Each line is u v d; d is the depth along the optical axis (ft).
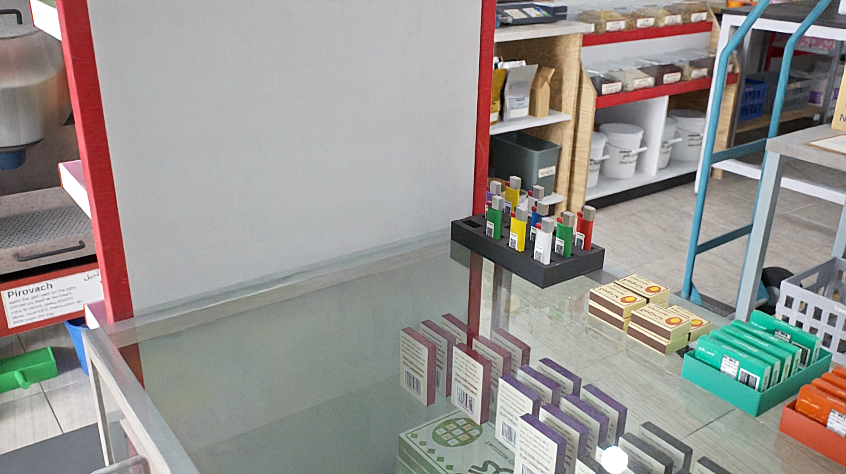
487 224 3.357
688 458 2.753
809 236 11.342
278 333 3.353
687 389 7.674
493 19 3.457
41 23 3.148
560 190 11.724
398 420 3.978
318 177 3.209
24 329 6.922
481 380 3.258
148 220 2.841
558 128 11.471
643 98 11.681
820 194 11.128
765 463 6.667
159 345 3.036
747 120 14.569
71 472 6.400
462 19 3.373
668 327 2.635
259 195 3.076
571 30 10.435
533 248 3.241
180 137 2.808
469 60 3.471
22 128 6.821
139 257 2.868
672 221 11.797
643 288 2.902
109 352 2.663
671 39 12.622
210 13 2.723
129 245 2.830
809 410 2.217
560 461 2.811
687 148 13.344
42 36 6.468
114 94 2.624
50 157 8.867
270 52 2.903
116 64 2.596
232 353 3.248
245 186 3.026
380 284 3.601
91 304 3.818
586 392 3.077
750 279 7.138
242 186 3.019
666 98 12.130
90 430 6.909
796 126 17.139
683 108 13.955
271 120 2.998
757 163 14.579
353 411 3.770
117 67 2.601
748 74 16.589
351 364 3.661
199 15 2.703
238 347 3.256
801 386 2.458
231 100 2.875
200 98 2.804
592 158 11.708
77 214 7.850
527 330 8.692
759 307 9.012
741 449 6.834
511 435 3.169
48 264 7.033
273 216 3.145
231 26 2.783
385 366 3.796
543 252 3.108
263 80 2.924
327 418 3.685
